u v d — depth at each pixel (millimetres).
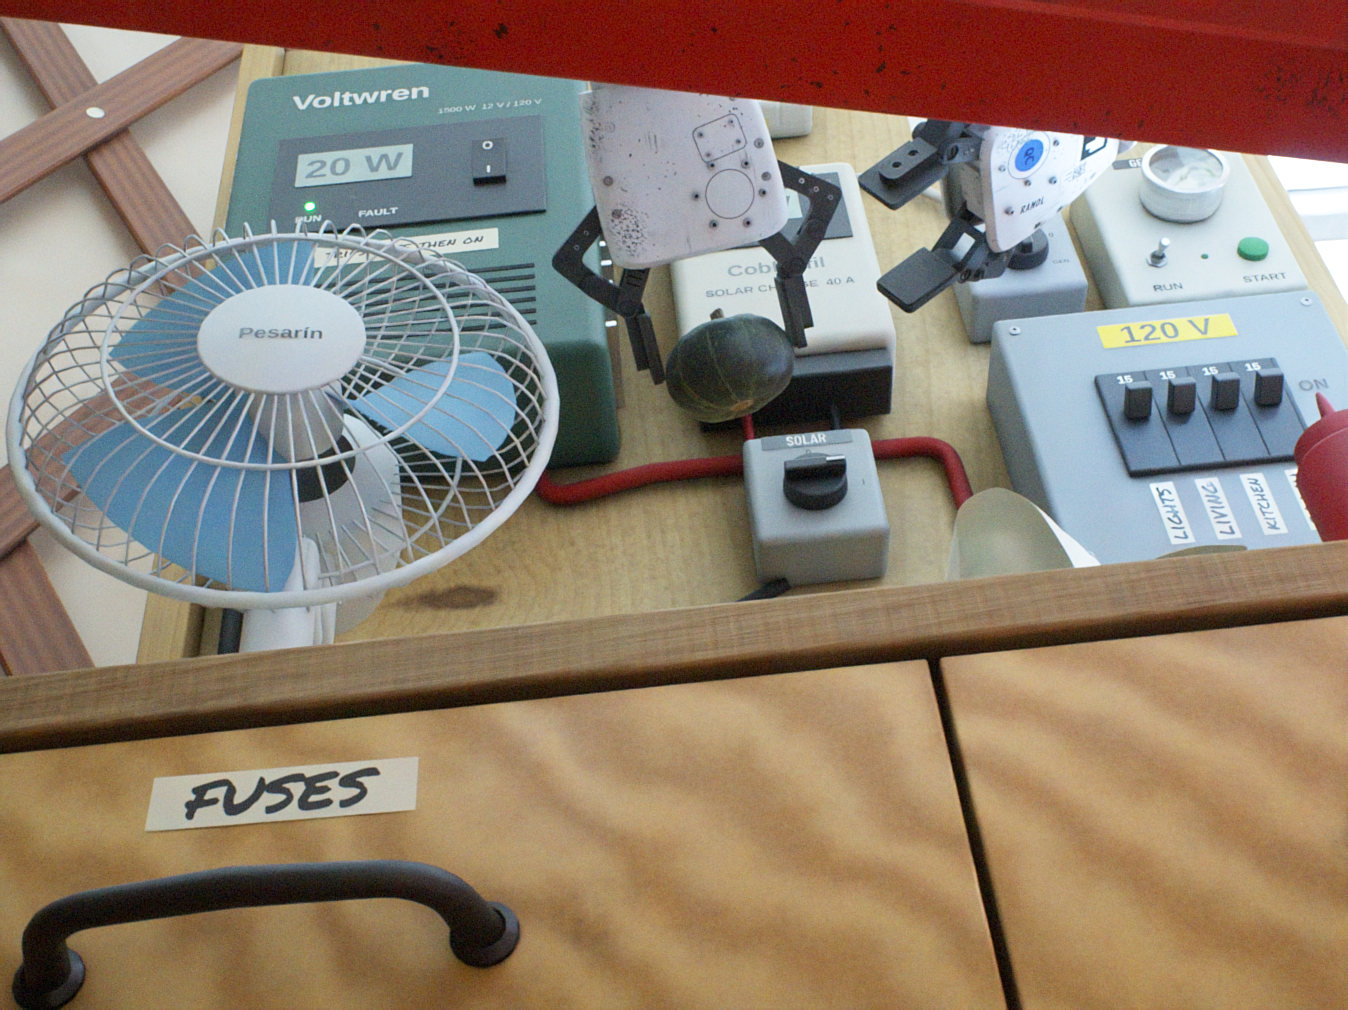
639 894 504
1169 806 514
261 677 563
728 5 394
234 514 750
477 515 1161
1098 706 540
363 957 495
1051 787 521
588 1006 480
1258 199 1267
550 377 871
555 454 1167
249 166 1259
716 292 1206
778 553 1072
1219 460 1045
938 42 406
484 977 488
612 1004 480
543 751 541
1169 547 1008
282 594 757
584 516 1155
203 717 555
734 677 563
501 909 498
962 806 541
